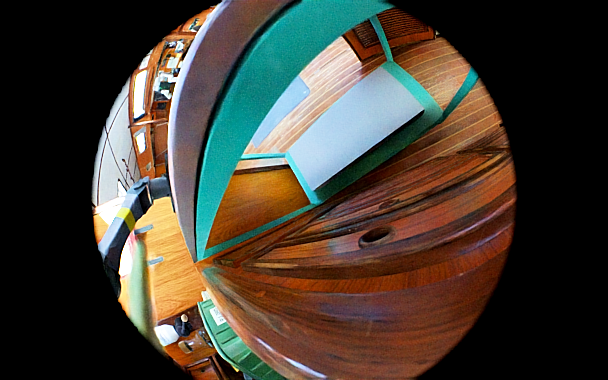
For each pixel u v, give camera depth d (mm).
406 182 360
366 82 500
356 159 660
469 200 72
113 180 562
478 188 70
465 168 139
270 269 187
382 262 89
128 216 139
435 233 70
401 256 79
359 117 583
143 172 1950
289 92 1052
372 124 557
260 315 71
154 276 302
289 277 163
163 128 2076
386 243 104
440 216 93
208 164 63
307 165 827
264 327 58
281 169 1099
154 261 320
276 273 180
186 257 462
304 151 817
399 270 81
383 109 503
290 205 1037
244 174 851
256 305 86
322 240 229
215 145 55
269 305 82
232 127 52
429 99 401
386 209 199
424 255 68
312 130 752
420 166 542
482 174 69
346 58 683
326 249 179
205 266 368
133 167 1381
